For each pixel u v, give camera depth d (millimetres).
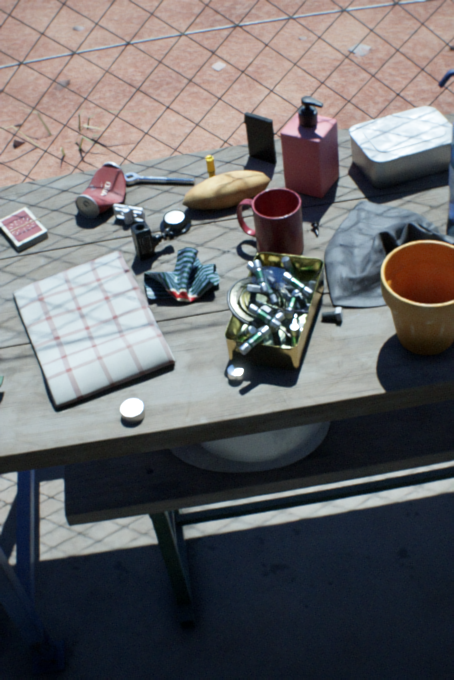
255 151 1844
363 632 1949
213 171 1804
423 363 1448
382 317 1524
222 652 1955
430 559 2050
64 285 1641
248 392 1448
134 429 1423
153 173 1859
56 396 1462
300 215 1596
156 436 1424
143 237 1650
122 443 1426
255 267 1505
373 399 1425
